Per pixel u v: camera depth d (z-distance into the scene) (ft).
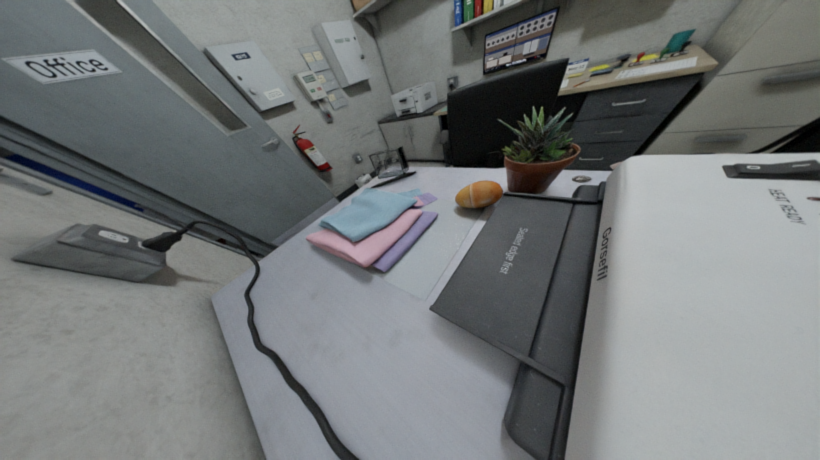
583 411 0.289
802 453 0.192
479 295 0.558
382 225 0.933
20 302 0.522
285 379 0.590
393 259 0.815
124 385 0.476
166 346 0.640
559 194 0.904
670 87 3.012
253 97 4.234
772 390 0.223
